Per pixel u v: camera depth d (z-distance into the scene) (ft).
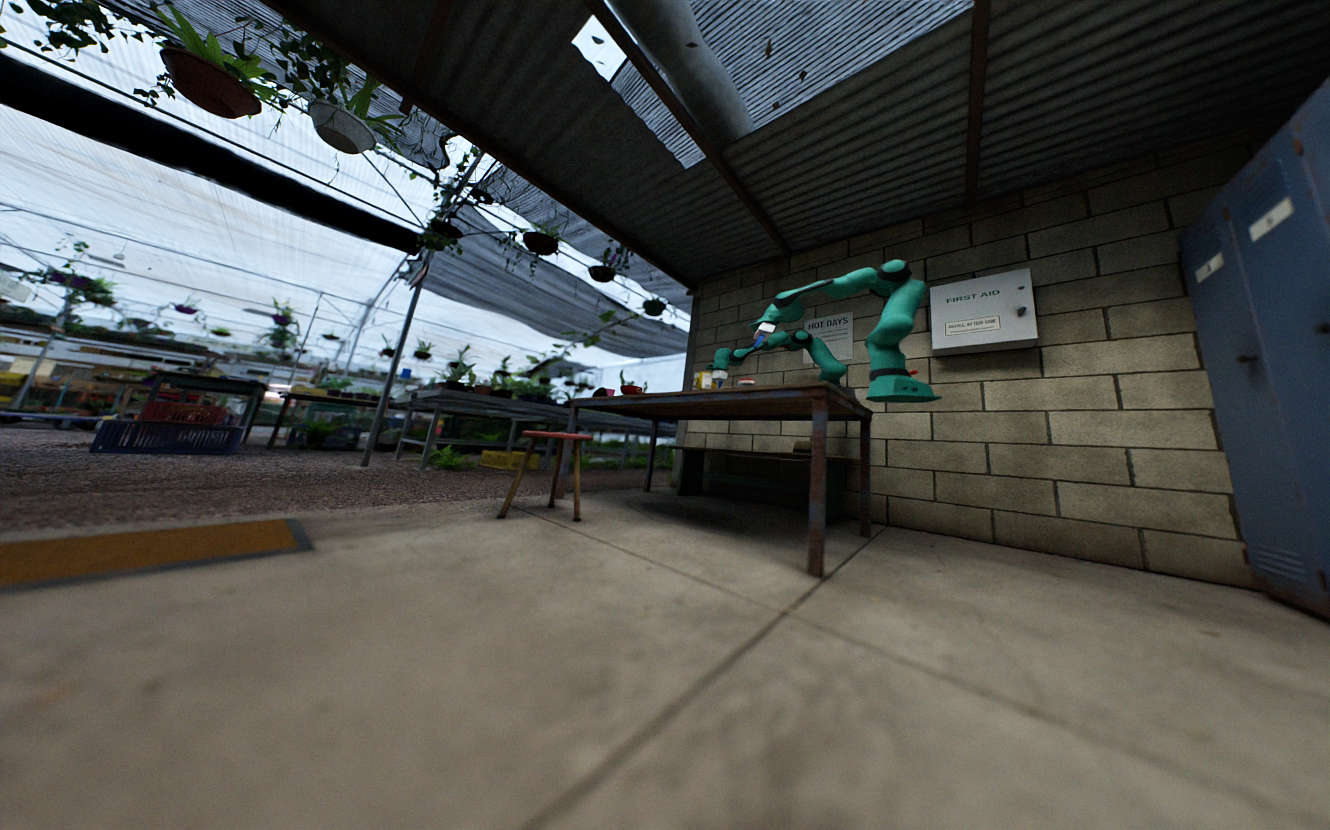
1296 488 2.926
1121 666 1.924
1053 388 4.836
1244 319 3.344
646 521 4.676
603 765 1.112
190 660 1.439
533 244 8.915
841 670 1.699
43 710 1.157
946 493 5.322
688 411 6.548
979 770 1.193
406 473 7.745
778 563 3.294
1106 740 1.378
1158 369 4.279
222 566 2.345
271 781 0.985
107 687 1.271
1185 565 3.836
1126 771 1.233
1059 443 4.675
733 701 1.435
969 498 5.136
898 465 5.816
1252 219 3.195
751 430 7.807
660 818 0.964
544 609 2.084
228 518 3.427
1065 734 1.388
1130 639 2.259
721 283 9.508
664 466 17.605
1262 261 3.121
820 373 6.431
